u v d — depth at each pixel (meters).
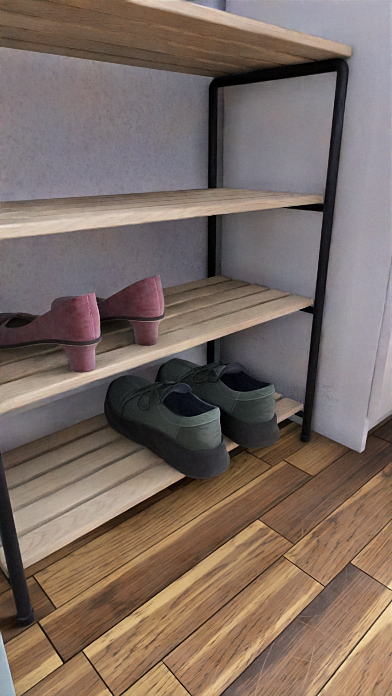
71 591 0.634
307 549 0.701
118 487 0.718
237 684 0.523
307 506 0.787
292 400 0.971
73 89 0.756
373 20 0.699
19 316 0.718
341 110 0.727
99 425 0.882
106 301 0.658
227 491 0.822
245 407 0.804
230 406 0.831
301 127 0.833
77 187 0.808
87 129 0.791
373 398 0.874
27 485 0.722
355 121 0.759
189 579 0.652
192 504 0.791
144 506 0.787
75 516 0.660
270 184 0.914
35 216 0.526
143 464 0.771
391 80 0.703
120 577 0.655
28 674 0.533
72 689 0.518
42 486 0.720
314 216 0.861
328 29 0.752
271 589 0.637
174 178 0.942
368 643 0.566
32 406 0.856
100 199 0.714
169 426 0.758
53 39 0.603
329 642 0.568
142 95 0.842
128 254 0.919
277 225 0.928
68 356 0.576
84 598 0.624
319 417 0.979
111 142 0.827
